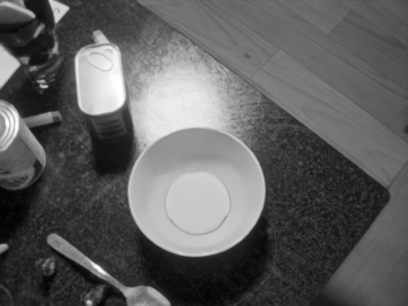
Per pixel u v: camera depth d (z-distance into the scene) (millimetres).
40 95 675
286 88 1551
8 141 535
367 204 604
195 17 1675
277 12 1683
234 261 577
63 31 723
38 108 666
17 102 671
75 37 717
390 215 887
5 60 699
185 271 572
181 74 687
